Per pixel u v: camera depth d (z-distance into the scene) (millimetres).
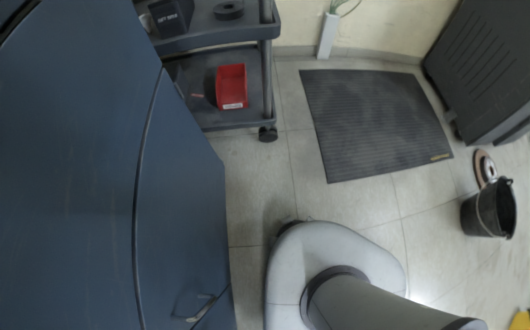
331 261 390
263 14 302
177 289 210
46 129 66
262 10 294
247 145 791
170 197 251
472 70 590
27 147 50
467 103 678
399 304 157
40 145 61
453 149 794
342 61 1009
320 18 793
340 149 782
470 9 448
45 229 56
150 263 169
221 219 535
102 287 90
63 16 60
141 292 137
